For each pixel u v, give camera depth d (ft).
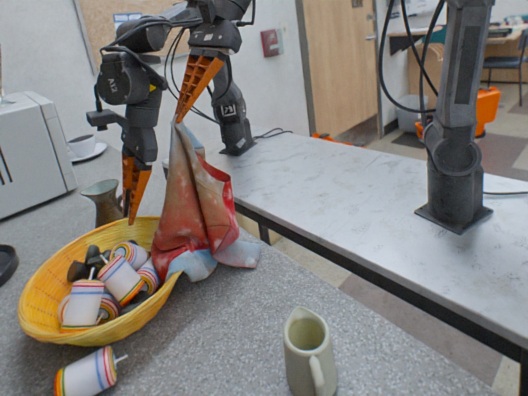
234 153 3.022
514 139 9.028
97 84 1.529
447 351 4.053
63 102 4.584
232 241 1.720
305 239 1.865
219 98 2.901
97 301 1.427
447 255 1.508
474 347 4.055
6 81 4.151
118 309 1.534
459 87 1.514
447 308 1.324
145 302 1.386
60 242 2.309
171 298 1.673
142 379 1.307
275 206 2.108
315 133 7.515
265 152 2.969
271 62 7.071
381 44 1.432
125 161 1.904
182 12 2.096
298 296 1.566
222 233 1.664
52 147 2.883
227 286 1.692
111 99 1.514
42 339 1.306
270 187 2.352
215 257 1.737
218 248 1.681
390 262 1.518
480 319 1.226
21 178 2.755
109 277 1.496
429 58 10.545
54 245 2.285
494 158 8.221
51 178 2.898
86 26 4.640
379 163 2.444
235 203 2.336
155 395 1.243
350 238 1.714
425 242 1.605
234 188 2.418
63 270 1.789
